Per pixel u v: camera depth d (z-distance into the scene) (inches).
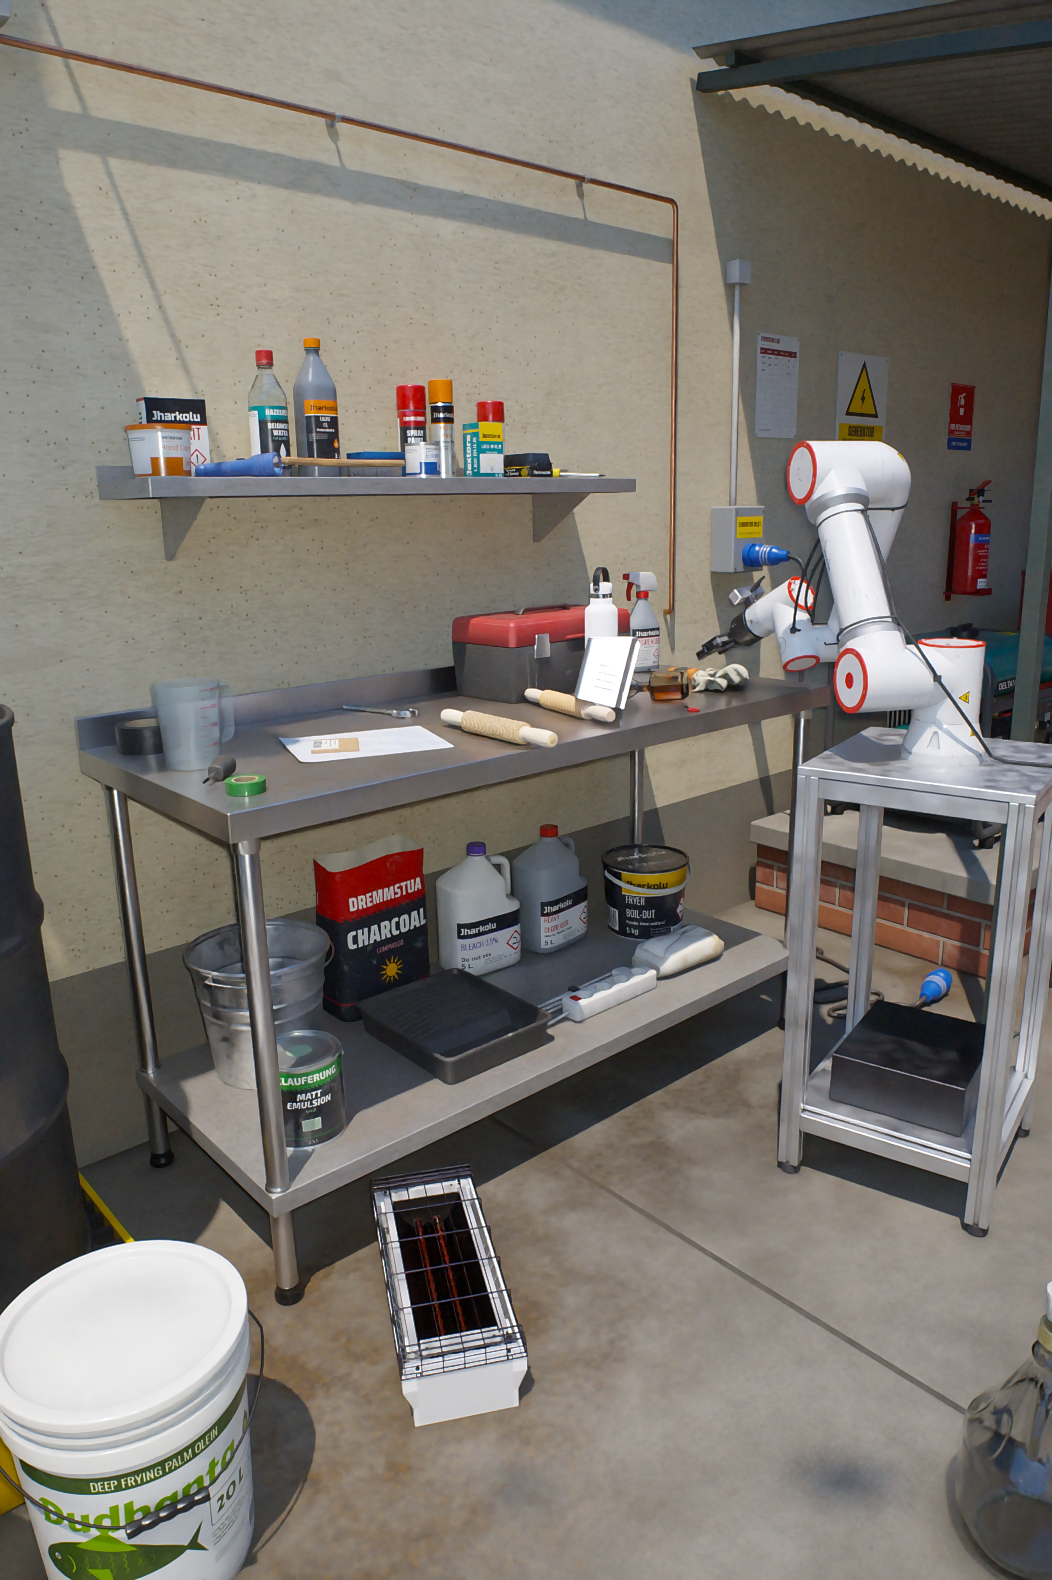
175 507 78.32
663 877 104.98
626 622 99.64
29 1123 58.49
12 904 57.07
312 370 82.98
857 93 114.35
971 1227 75.43
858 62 95.26
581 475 99.20
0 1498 54.70
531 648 91.48
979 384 157.45
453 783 70.24
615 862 107.69
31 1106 58.77
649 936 106.75
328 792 64.06
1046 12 85.39
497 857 100.66
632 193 104.30
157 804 67.58
